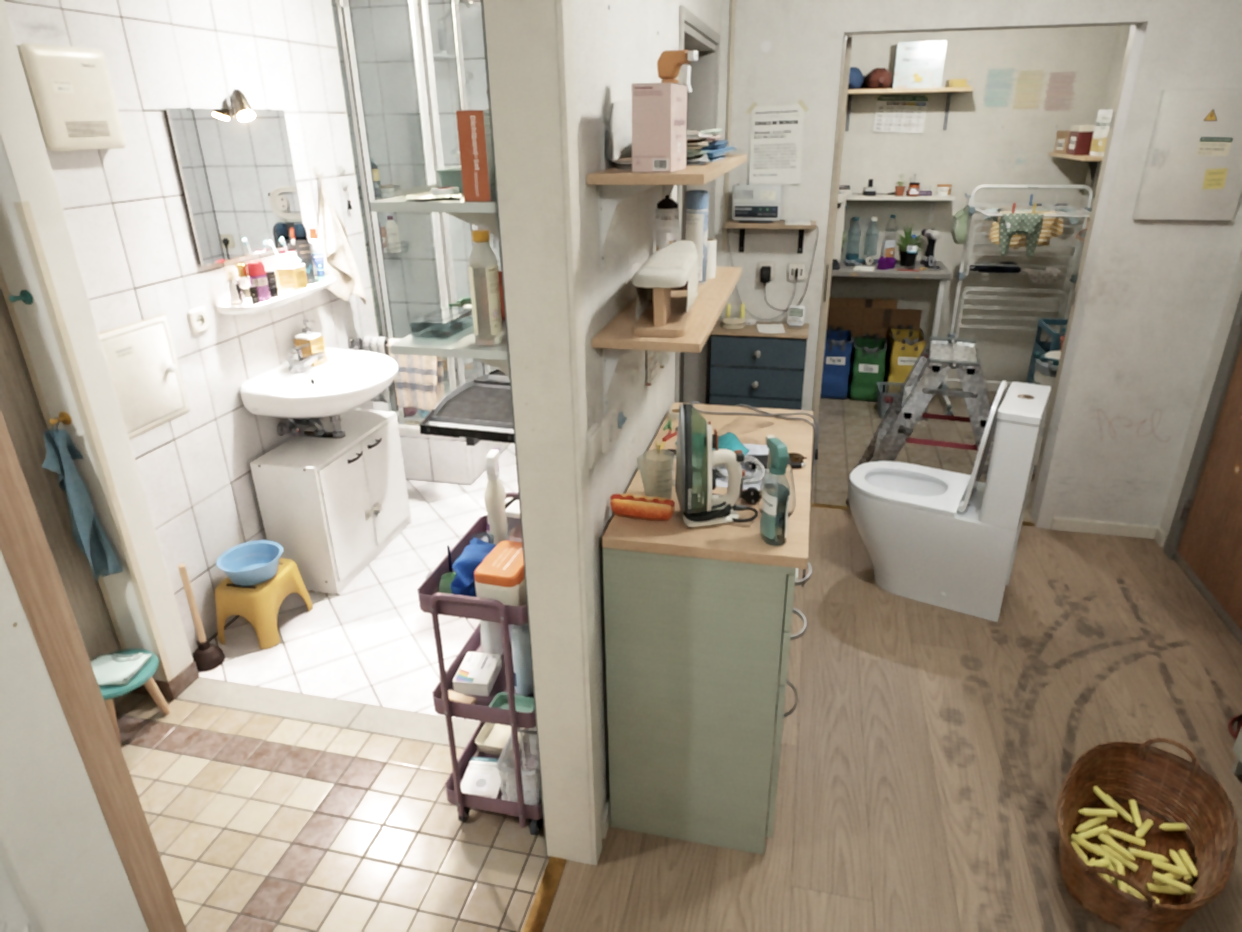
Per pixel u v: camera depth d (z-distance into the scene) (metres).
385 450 3.383
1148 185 2.902
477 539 1.965
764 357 3.306
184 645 2.598
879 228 5.095
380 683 2.627
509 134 1.305
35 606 0.491
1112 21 2.762
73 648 0.520
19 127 1.923
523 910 1.860
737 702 1.818
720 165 1.645
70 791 0.466
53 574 0.501
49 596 0.500
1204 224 2.940
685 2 2.280
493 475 2.012
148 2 2.381
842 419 4.867
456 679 1.986
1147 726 2.386
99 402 2.208
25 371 2.159
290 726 2.443
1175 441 3.269
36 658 0.438
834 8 2.939
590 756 1.824
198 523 2.760
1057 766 2.245
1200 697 2.500
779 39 3.020
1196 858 1.943
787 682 2.058
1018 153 4.749
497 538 2.058
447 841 2.043
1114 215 2.996
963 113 4.732
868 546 3.065
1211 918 1.811
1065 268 4.938
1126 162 2.919
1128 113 2.858
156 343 2.510
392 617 2.979
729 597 1.710
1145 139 2.877
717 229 3.355
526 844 2.031
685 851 2.004
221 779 2.247
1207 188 2.863
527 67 1.257
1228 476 2.912
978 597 2.887
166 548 2.625
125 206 2.362
